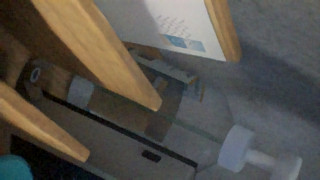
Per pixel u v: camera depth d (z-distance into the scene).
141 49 0.751
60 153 0.552
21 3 0.400
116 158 0.552
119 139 0.564
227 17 0.448
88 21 0.370
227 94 0.859
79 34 0.404
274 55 0.632
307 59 0.600
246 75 0.738
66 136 0.470
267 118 0.879
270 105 0.810
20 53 0.525
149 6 0.443
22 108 0.405
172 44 0.499
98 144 0.559
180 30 0.469
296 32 0.552
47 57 0.518
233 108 0.916
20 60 0.529
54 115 0.573
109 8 0.463
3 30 0.494
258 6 0.539
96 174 0.547
